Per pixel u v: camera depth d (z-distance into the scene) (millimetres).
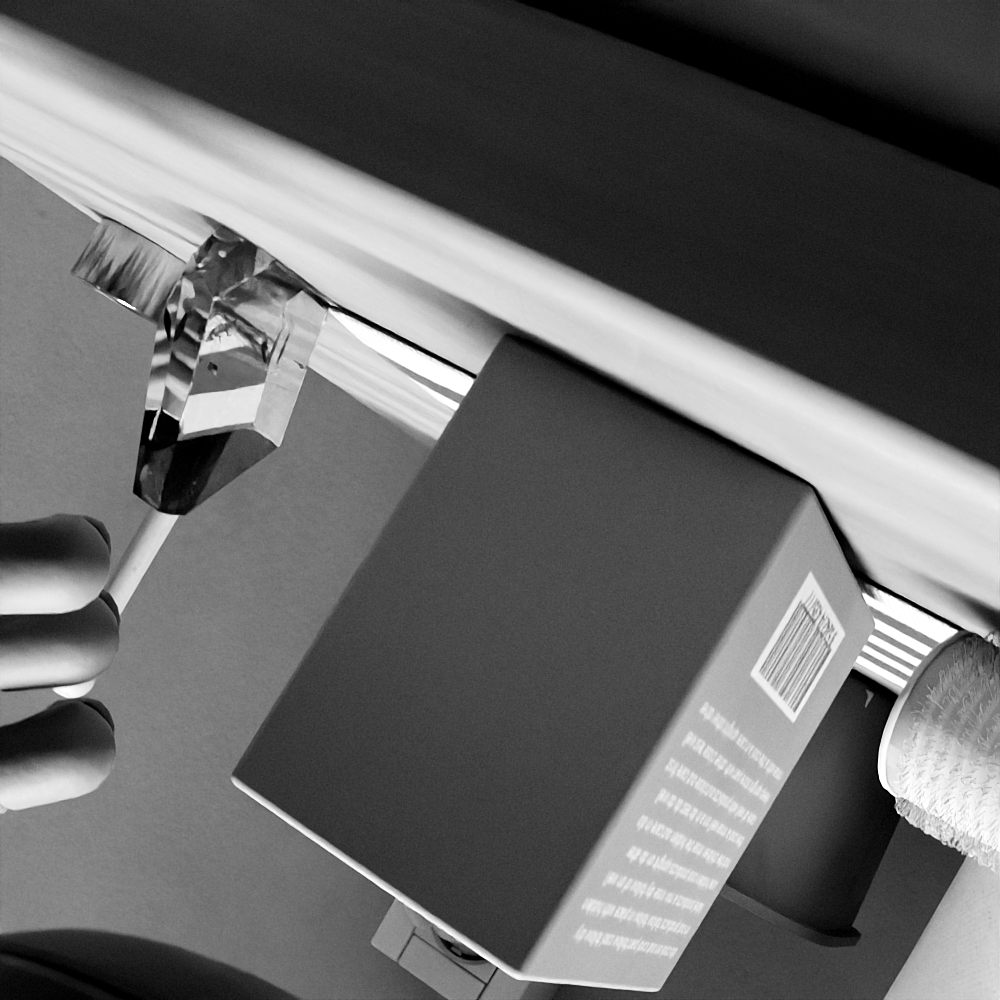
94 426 1007
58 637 232
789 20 230
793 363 189
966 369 182
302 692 250
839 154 194
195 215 349
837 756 581
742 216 196
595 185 205
